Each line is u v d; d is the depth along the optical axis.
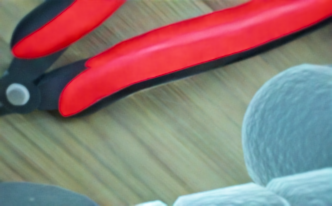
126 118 0.225
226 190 0.070
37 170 0.239
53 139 0.233
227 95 0.215
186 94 0.218
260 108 0.123
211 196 0.068
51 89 0.213
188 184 0.232
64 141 0.232
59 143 0.233
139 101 0.221
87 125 0.228
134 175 0.234
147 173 0.232
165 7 0.206
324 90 0.117
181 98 0.218
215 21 0.196
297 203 0.065
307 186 0.066
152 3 0.207
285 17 0.189
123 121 0.225
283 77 0.124
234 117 0.218
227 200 0.066
